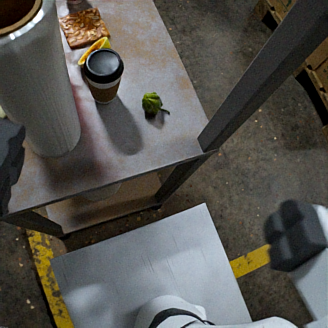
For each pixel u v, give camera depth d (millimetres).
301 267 82
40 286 1051
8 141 59
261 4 1618
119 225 1180
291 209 83
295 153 1430
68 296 585
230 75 1499
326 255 74
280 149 1419
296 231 78
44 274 1067
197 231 678
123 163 514
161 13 1552
